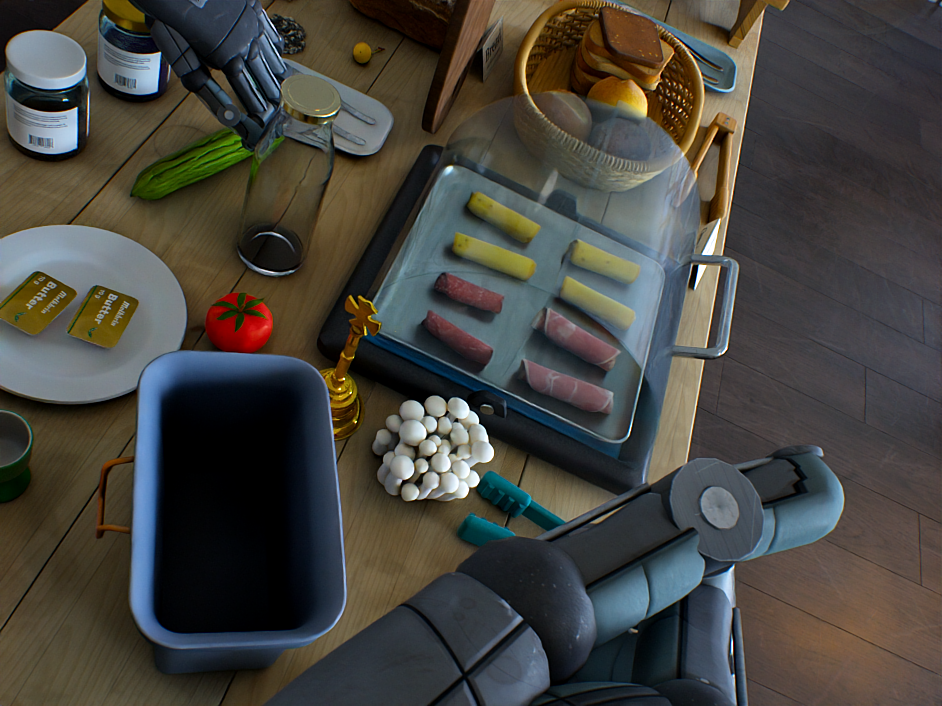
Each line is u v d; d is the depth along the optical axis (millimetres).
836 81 3178
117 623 671
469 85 1178
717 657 165
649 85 1199
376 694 130
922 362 2434
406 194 973
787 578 1882
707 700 145
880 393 2308
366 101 1081
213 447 728
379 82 1123
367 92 1110
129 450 750
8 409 737
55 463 724
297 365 681
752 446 2062
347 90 1079
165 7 763
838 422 2198
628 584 158
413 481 778
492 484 812
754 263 2446
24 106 836
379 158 1045
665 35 1276
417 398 851
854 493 2081
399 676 133
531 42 1156
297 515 656
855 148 2959
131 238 871
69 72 828
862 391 2290
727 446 2038
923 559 2033
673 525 167
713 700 145
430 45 1187
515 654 141
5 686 625
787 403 2179
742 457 2034
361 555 762
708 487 171
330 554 608
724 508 170
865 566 1967
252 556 727
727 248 2445
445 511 811
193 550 715
